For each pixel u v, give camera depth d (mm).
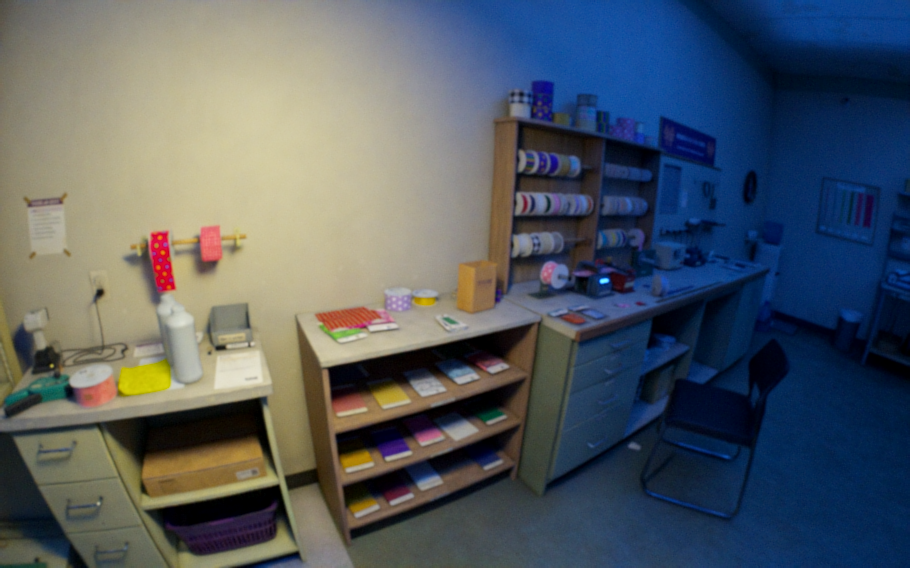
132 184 1055
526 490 1754
